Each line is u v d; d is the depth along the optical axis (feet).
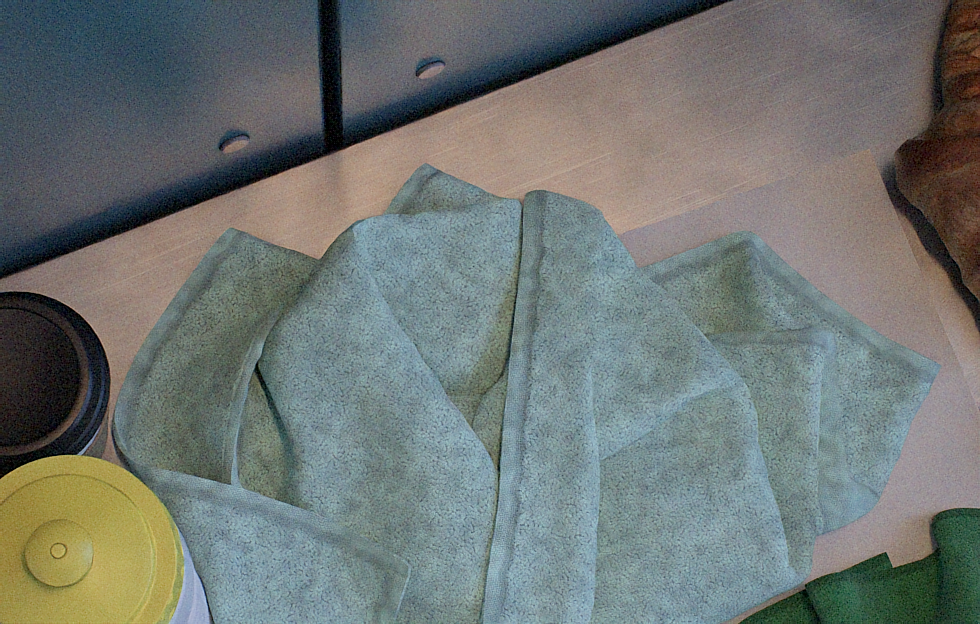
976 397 3.201
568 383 3.063
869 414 3.169
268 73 2.924
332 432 3.057
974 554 3.095
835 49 3.310
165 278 3.191
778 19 3.317
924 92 3.301
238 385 3.057
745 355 3.139
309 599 3.050
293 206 3.222
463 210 3.144
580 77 3.284
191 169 3.137
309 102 3.079
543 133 3.262
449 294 3.120
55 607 2.486
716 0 3.355
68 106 2.767
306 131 3.178
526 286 3.109
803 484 3.094
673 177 3.256
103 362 2.833
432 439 3.029
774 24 3.315
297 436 3.054
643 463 3.094
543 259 3.124
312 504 3.065
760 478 3.072
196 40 2.736
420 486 3.029
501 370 3.108
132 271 3.191
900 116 3.291
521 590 3.035
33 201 3.012
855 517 3.121
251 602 3.030
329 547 3.062
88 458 2.546
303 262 3.164
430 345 3.095
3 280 3.181
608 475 3.084
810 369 3.108
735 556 3.045
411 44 3.030
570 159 3.255
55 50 2.603
